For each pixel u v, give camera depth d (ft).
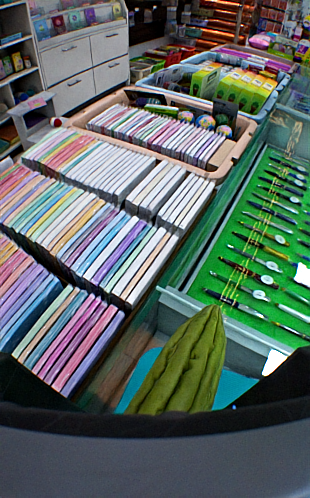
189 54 10.832
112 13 6.408
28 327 1.049
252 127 2.043
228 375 0.892
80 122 2.079
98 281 1.110
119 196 1.430
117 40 7.083
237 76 2.343
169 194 1.491
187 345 0.399
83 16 5.659
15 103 5.588
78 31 5.706
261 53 3.900
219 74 2.612
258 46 4.049
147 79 2.600
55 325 0.979
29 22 4.312
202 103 2.259
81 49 6.156
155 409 0.314
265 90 2.156
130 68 8.839
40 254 1.337
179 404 0.317
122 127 1.960
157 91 2.389
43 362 0.893
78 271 1.126
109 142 1.822
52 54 5.476
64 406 0.213
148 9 8.080
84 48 6.221
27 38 4.550
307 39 3.641
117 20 6.569
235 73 2.373
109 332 0.978
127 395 0.844
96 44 6.489
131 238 1.229
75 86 6.802
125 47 7.583
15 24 4.472
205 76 2.265
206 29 11.035
